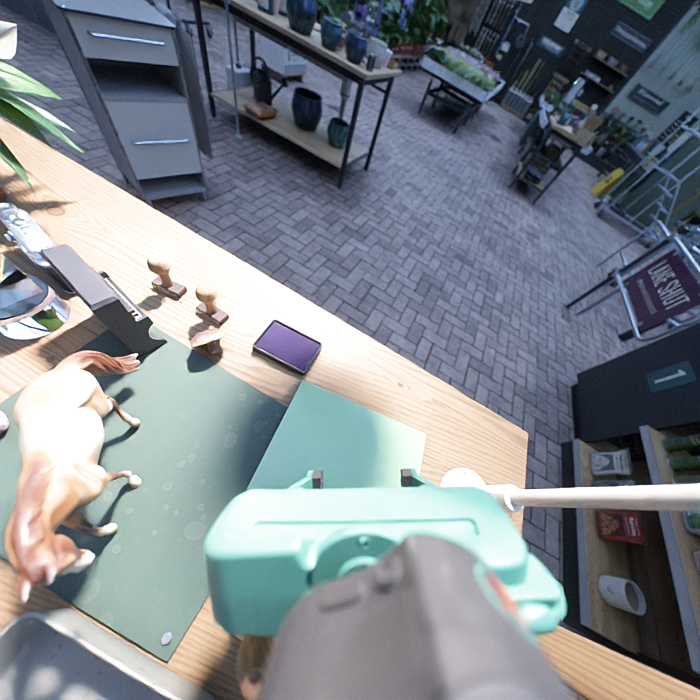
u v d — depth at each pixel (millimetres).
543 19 6845
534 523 1378
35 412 187
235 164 2188
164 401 329
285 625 91
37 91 350
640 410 1439
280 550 123
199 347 380
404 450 386
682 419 1237
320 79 4072
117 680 210
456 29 7661
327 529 153
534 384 1933
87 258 396
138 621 231
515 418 1711
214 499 295
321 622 81
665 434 1380
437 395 467
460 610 64
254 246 1770
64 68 2173
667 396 1350
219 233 1735
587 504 222
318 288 1754
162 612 239
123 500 270
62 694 198
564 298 2784
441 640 57
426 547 86
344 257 1993
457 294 2198
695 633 808
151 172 1481
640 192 5058
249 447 333
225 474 310
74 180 463
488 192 3717
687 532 1002
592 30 6627
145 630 230
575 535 1332
